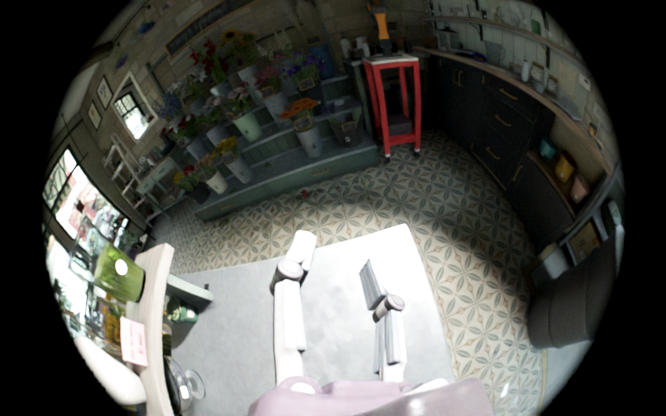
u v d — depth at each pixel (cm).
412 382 15.8
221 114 160.7
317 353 22.3
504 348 44.5
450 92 112.6
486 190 105.0
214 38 91.7
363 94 132.4
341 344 22.5
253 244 134.3
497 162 91.3
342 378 18.9
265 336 25.5
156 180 151.5
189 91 114.1
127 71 58.9
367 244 31.7
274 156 157.7
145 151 154.3
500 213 91.4
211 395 16.9
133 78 71.3
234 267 36.1
